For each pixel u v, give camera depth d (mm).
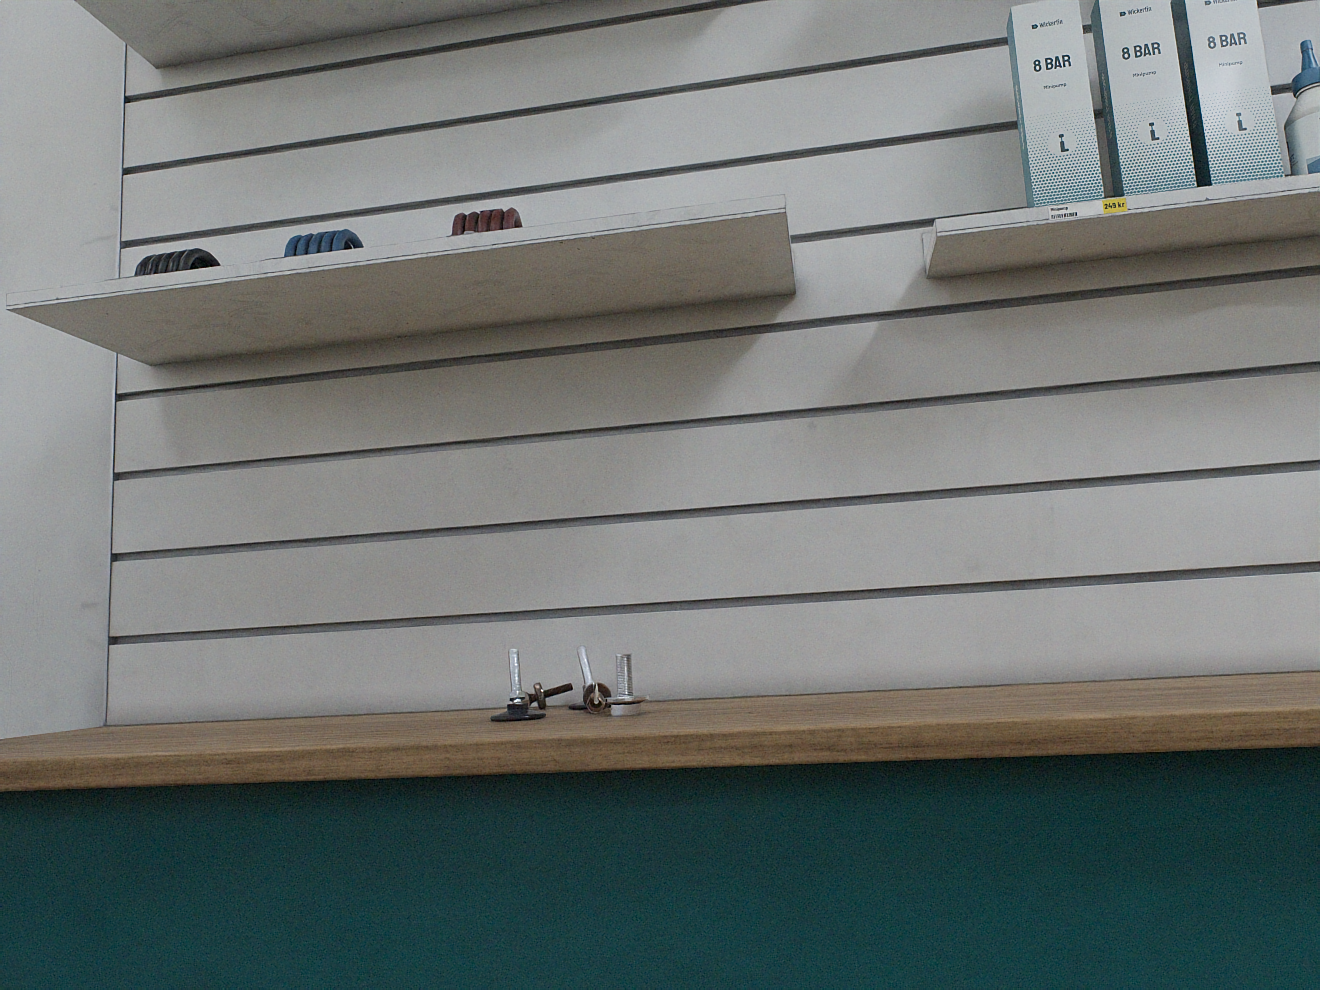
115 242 1299
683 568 1089
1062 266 1063
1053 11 1019
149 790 793
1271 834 651
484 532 1145
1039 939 666
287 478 1187
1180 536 1005
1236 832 654
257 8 1194
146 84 1302
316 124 1249
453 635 1124
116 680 1189
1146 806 666
